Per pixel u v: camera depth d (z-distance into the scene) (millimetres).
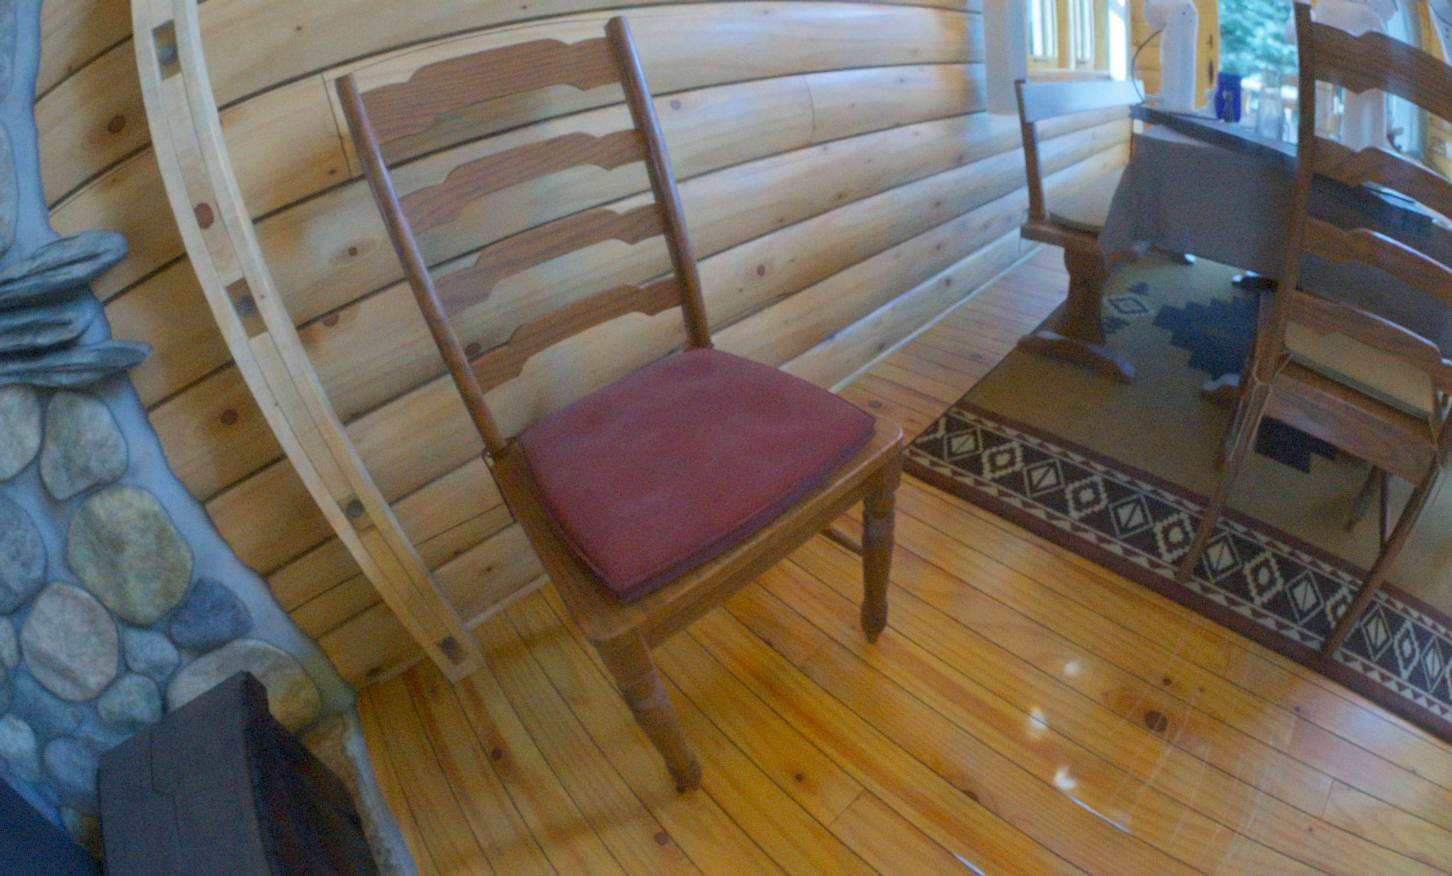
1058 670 830
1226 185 807
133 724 548
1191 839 508
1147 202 971
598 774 813
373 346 808
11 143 259
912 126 1545
